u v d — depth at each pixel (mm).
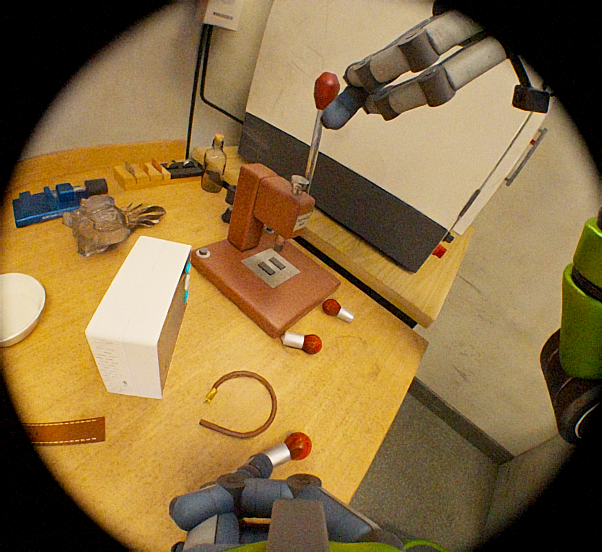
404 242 457
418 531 863
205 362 265
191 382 246
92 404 201
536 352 913
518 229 817
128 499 166
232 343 290
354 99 180
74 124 383
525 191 765
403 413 1220
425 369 1226
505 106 304
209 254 346
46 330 226
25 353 203
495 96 306
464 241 734
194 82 495
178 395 233
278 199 298
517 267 859
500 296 926
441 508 947
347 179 472
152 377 196
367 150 433
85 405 199
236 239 366
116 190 412
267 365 285
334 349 331
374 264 471
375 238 485
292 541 54
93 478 166
